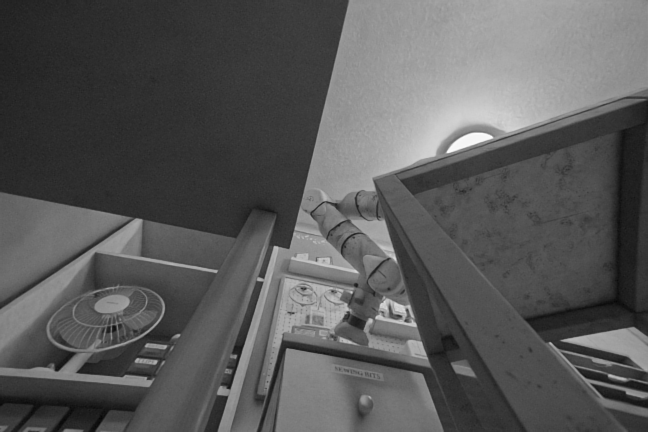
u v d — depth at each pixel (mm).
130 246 1262
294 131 508
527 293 579
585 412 136
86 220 1029
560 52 1940
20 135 506
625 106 418
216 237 1348
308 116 498
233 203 558
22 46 459
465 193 496
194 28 449
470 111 2058
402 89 1991
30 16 445
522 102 2046
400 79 1968
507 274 561
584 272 561
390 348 1434
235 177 538
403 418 565
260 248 438
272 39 455
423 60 1929
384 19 1839
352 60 1918
